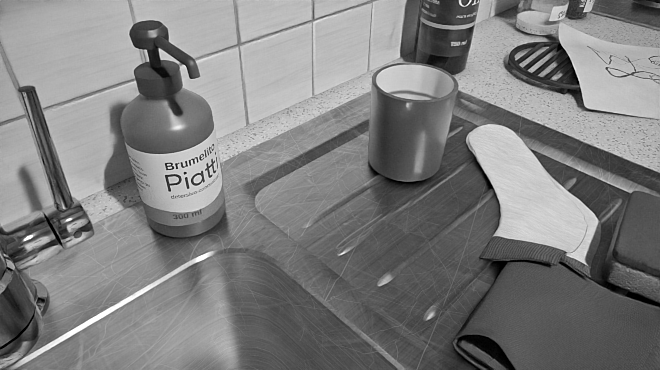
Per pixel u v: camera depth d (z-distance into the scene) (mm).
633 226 393
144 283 378
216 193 409
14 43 362
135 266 391
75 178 445
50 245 337
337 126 559
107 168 463
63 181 334
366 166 510
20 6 354
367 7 616
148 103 353
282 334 438
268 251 405
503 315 330
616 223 445
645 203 415
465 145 542
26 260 329
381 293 380
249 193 469
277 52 546
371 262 405
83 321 350
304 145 528
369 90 633
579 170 508
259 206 459
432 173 486
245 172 489
